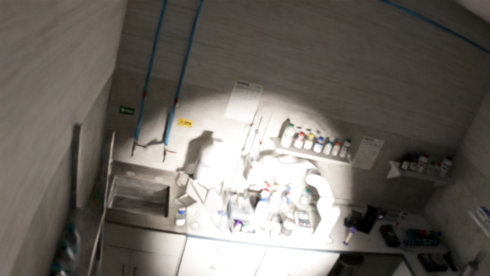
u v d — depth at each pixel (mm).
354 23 2456
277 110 2683
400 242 2800
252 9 2315
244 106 2626
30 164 933
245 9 2308
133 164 2695
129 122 2547
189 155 2747
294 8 2350
